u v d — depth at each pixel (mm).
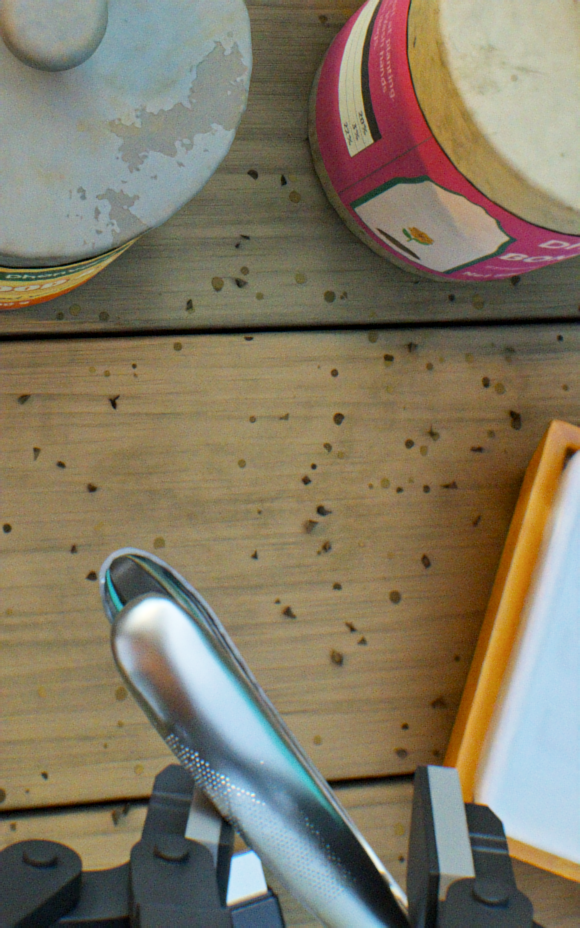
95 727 490
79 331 520
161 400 518
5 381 510
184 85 404
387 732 507
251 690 246
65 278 451
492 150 421
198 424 518
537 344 548
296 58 556
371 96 483
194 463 515
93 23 379
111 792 487
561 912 504
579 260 558
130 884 226
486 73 422
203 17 410
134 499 509
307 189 545
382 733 507
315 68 556
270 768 243
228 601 507
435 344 541
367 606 515
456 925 220
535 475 500
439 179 460
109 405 514
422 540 524
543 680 498
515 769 486
